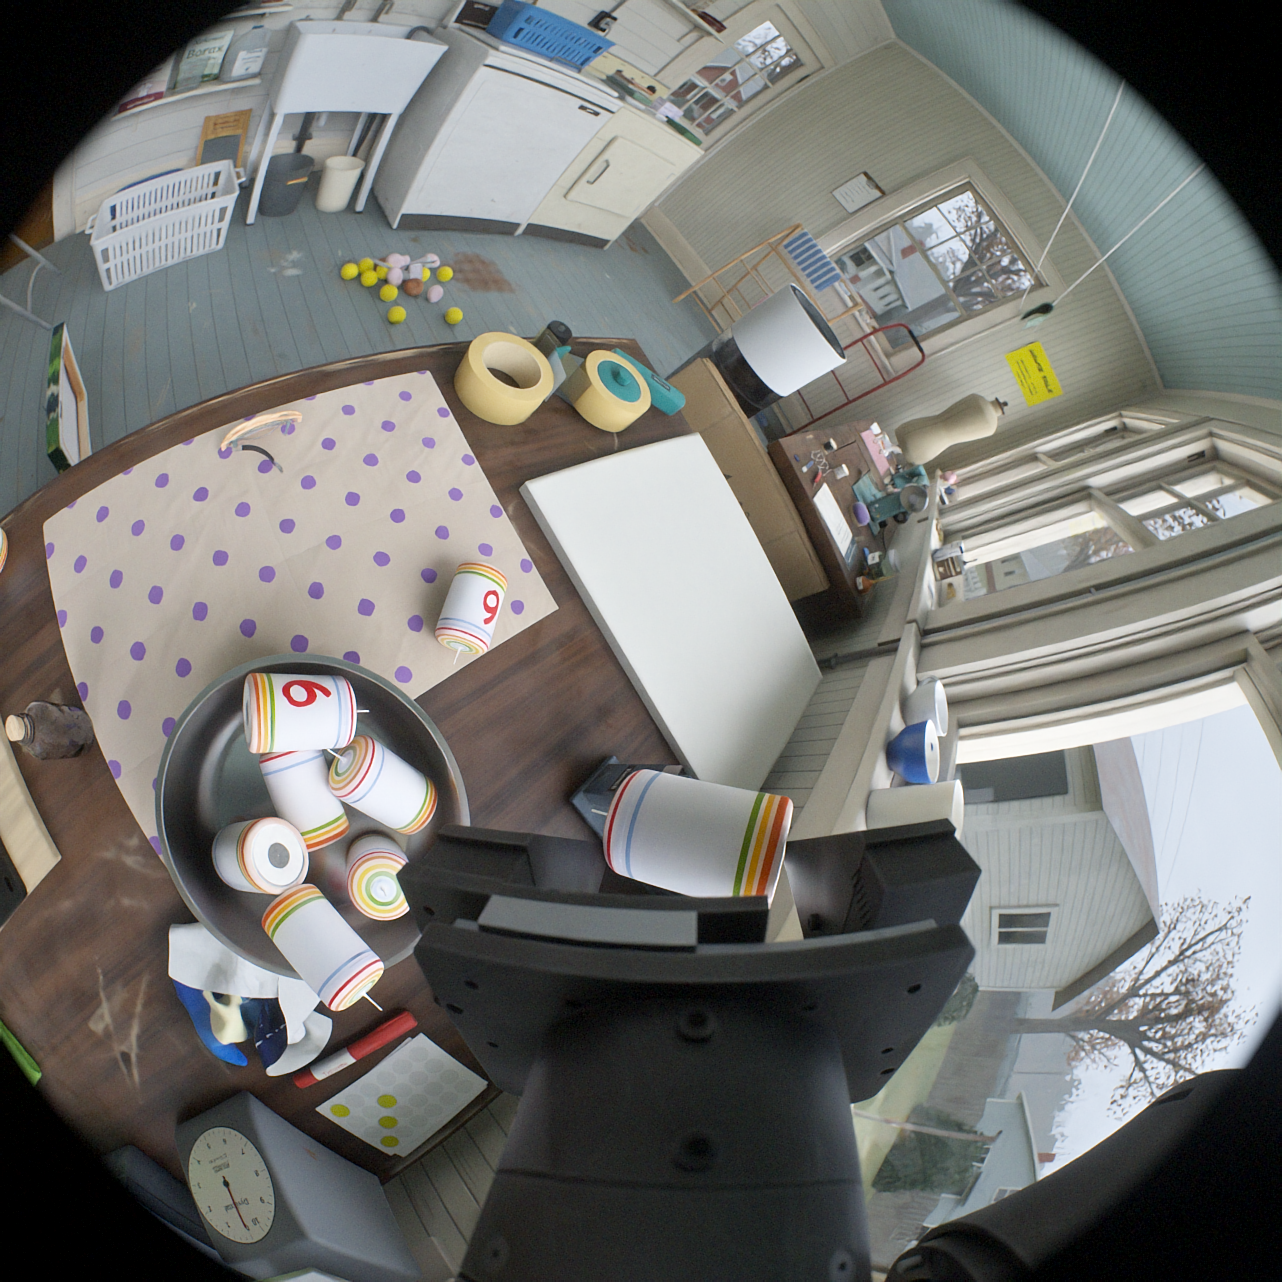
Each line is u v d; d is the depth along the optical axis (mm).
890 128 1126
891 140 1192
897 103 945
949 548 1033
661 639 524
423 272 1155
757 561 707
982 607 727
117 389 486
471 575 357
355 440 346
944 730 570
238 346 758
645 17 583
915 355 2040
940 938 51
